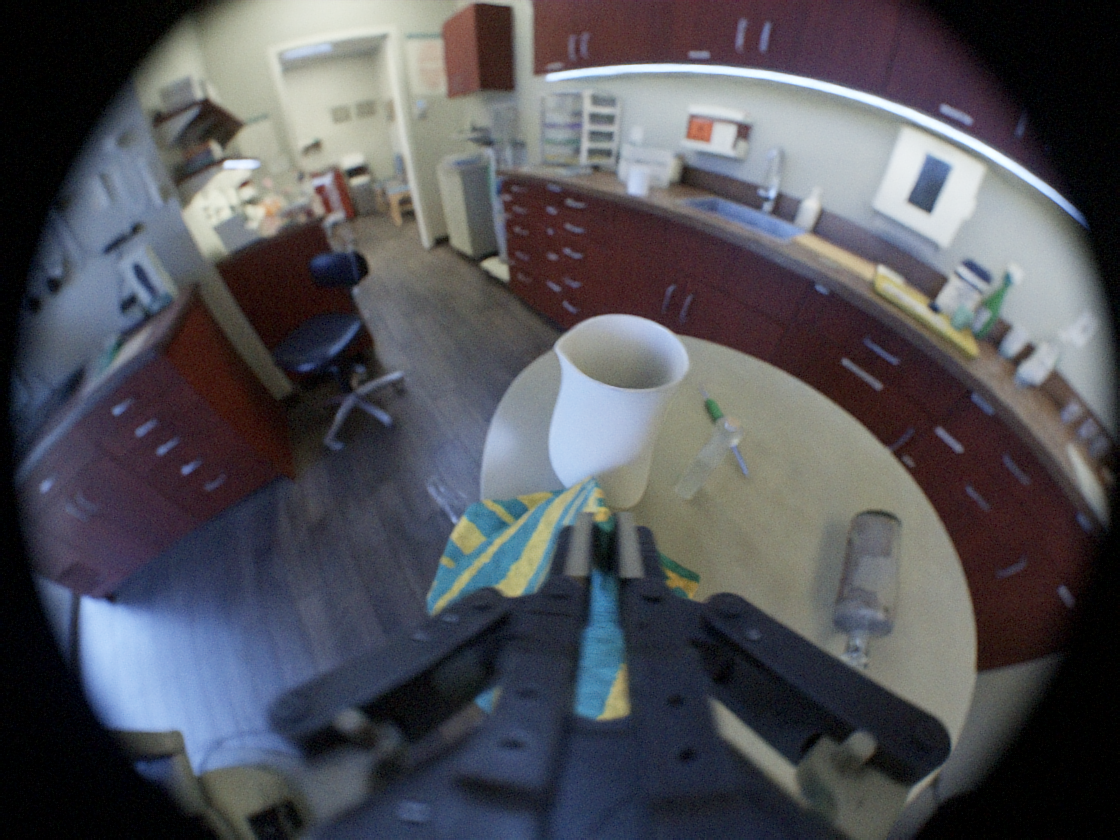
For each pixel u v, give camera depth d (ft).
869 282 2.055
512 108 4.618
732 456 1.078
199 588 2.565
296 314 4.093
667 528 0.905
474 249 8.019
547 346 5.926
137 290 1.750
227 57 2.352
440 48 5.344
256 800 0.767
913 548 0.789
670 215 2.853
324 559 3.171
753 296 2.707
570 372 0.597
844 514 0.910
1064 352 0.914
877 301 1.778
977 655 1.449
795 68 1.571
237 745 1.498
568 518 0.591
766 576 0.793
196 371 2.286
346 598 2.912
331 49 7.095
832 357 2.333
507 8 3.734
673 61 2.321
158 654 1.770
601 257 4.084
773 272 2.424
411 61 5.236
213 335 2.877
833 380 2.414
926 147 1.380
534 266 5.499
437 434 4.492
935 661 0.511
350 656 2.511
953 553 0.738
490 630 0.206
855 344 2.105
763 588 0.772
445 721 0.177
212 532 3.122
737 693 0.176
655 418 0.654
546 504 0.766
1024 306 1.305
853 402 2.326
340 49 7.452
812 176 2.710
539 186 4.236
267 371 4.088
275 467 3.406
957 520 1.687
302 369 3.168
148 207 1.574
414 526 3.557
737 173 3.431
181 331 2.135
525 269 5.796
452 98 5.742
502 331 6.255
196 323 2.495
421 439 4.423
